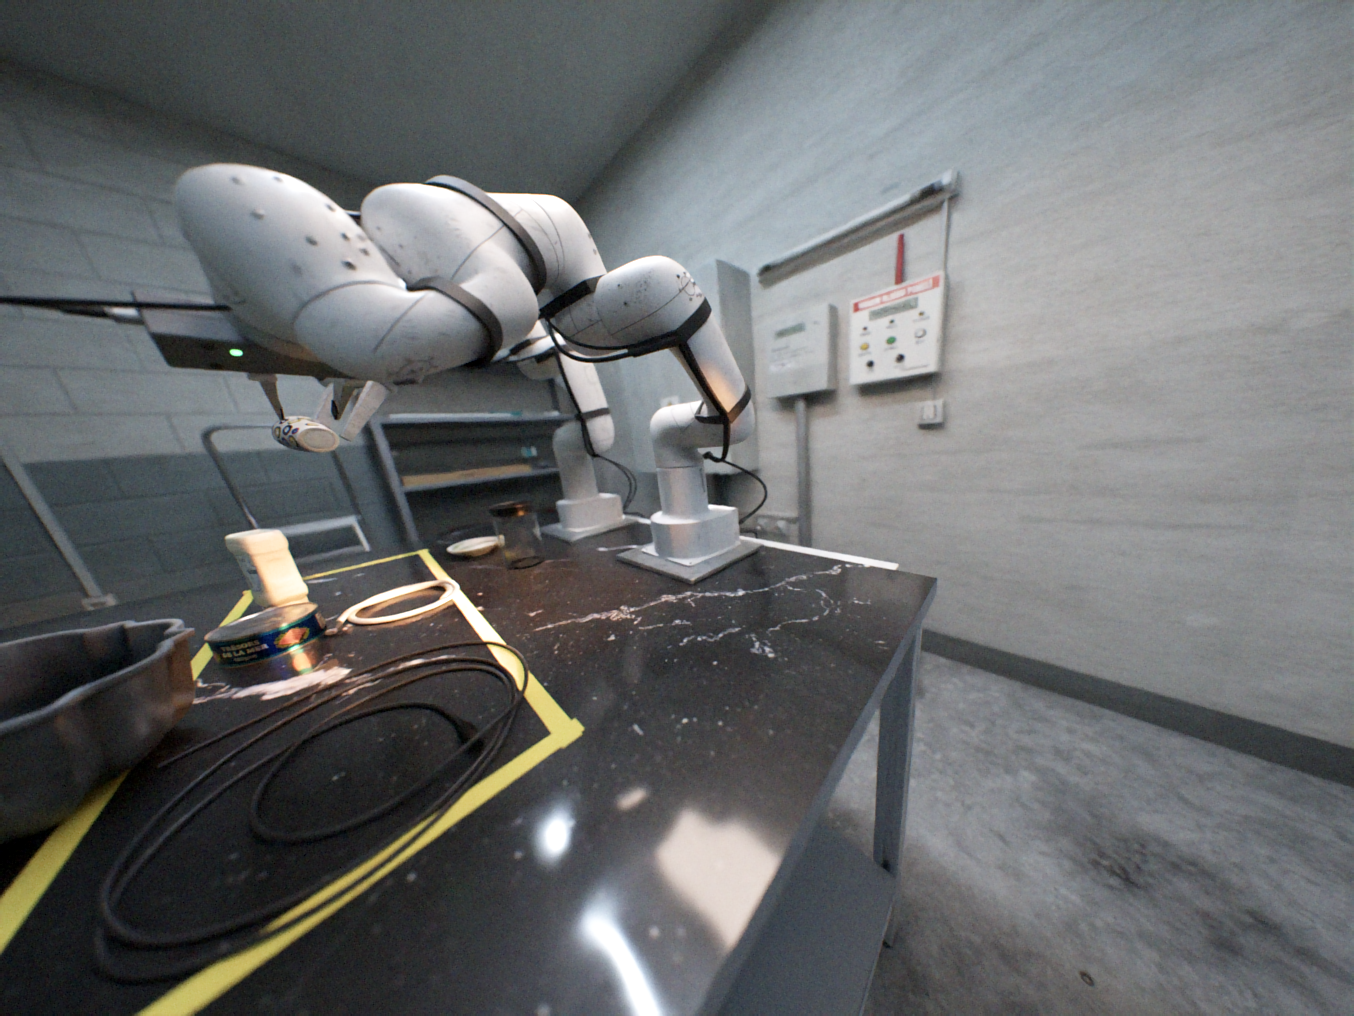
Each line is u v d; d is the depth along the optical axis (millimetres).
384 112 1457
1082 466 926
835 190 1150
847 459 1354
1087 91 772
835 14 1034
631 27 1234
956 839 738
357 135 1548
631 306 321
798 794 188
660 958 133
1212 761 850
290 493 1731
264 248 173
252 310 202
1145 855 686
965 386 1050
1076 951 573
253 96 1352
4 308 1209
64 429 1307
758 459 1635
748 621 364
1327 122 613
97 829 202
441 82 1360
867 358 1150
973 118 899
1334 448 685
